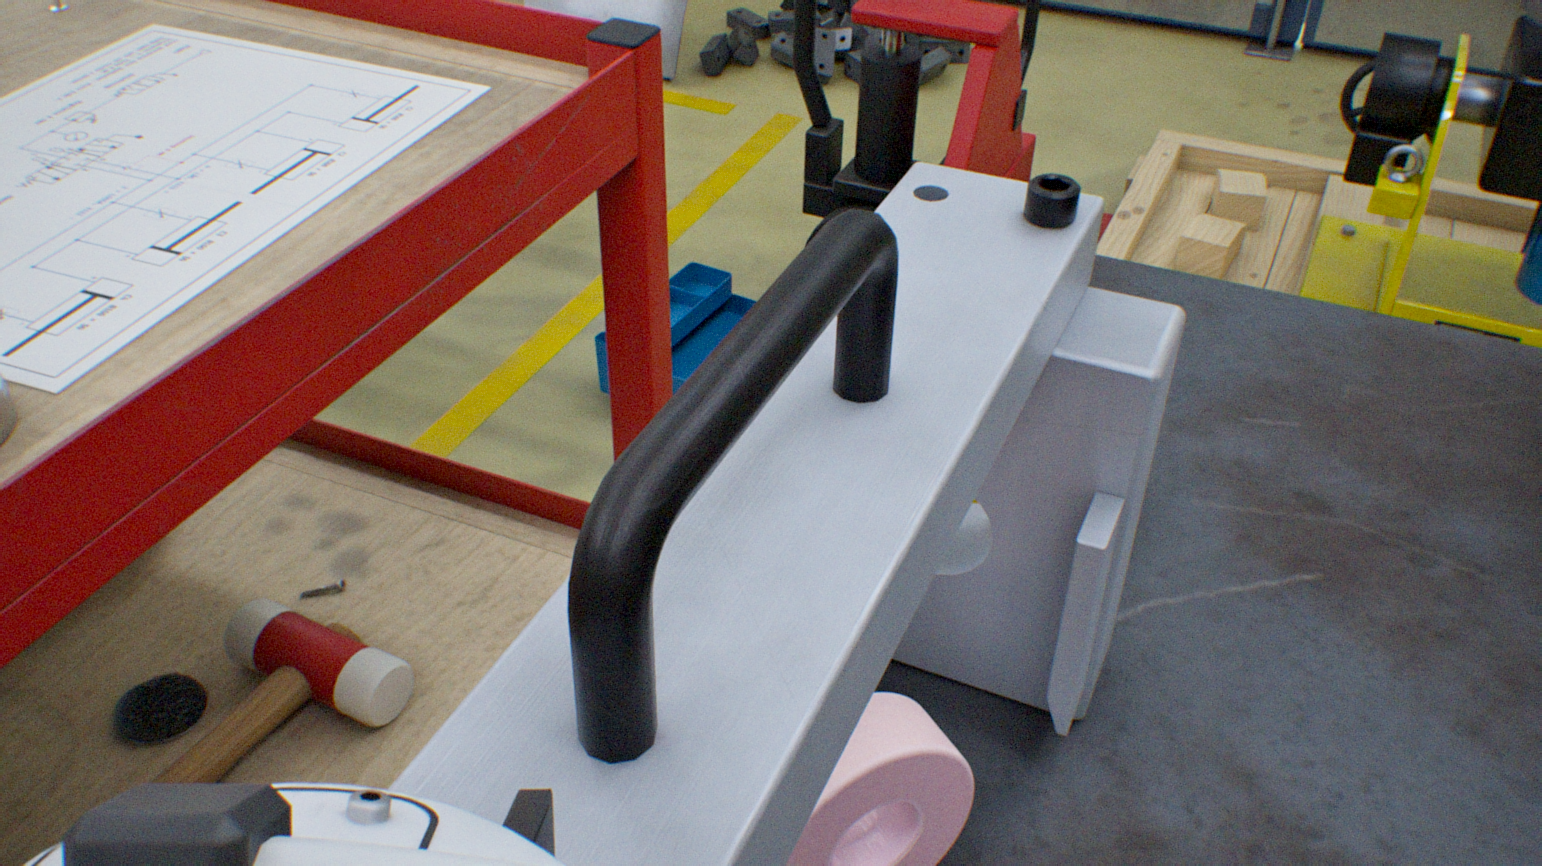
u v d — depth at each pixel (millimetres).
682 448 228
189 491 482
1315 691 496
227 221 593
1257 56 3130
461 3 750
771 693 253
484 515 957
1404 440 617
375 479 988
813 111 2141
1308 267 2012
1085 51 3147
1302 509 578
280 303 499
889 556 284
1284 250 2166
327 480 986
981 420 326
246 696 823
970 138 1948
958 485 320
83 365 504
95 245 574
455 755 241
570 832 228
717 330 2101
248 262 567
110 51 739
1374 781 465
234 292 548
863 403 328
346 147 652
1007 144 2150
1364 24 3057
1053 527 439
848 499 299
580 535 222
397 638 862
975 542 479
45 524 428
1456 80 1692
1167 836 445
